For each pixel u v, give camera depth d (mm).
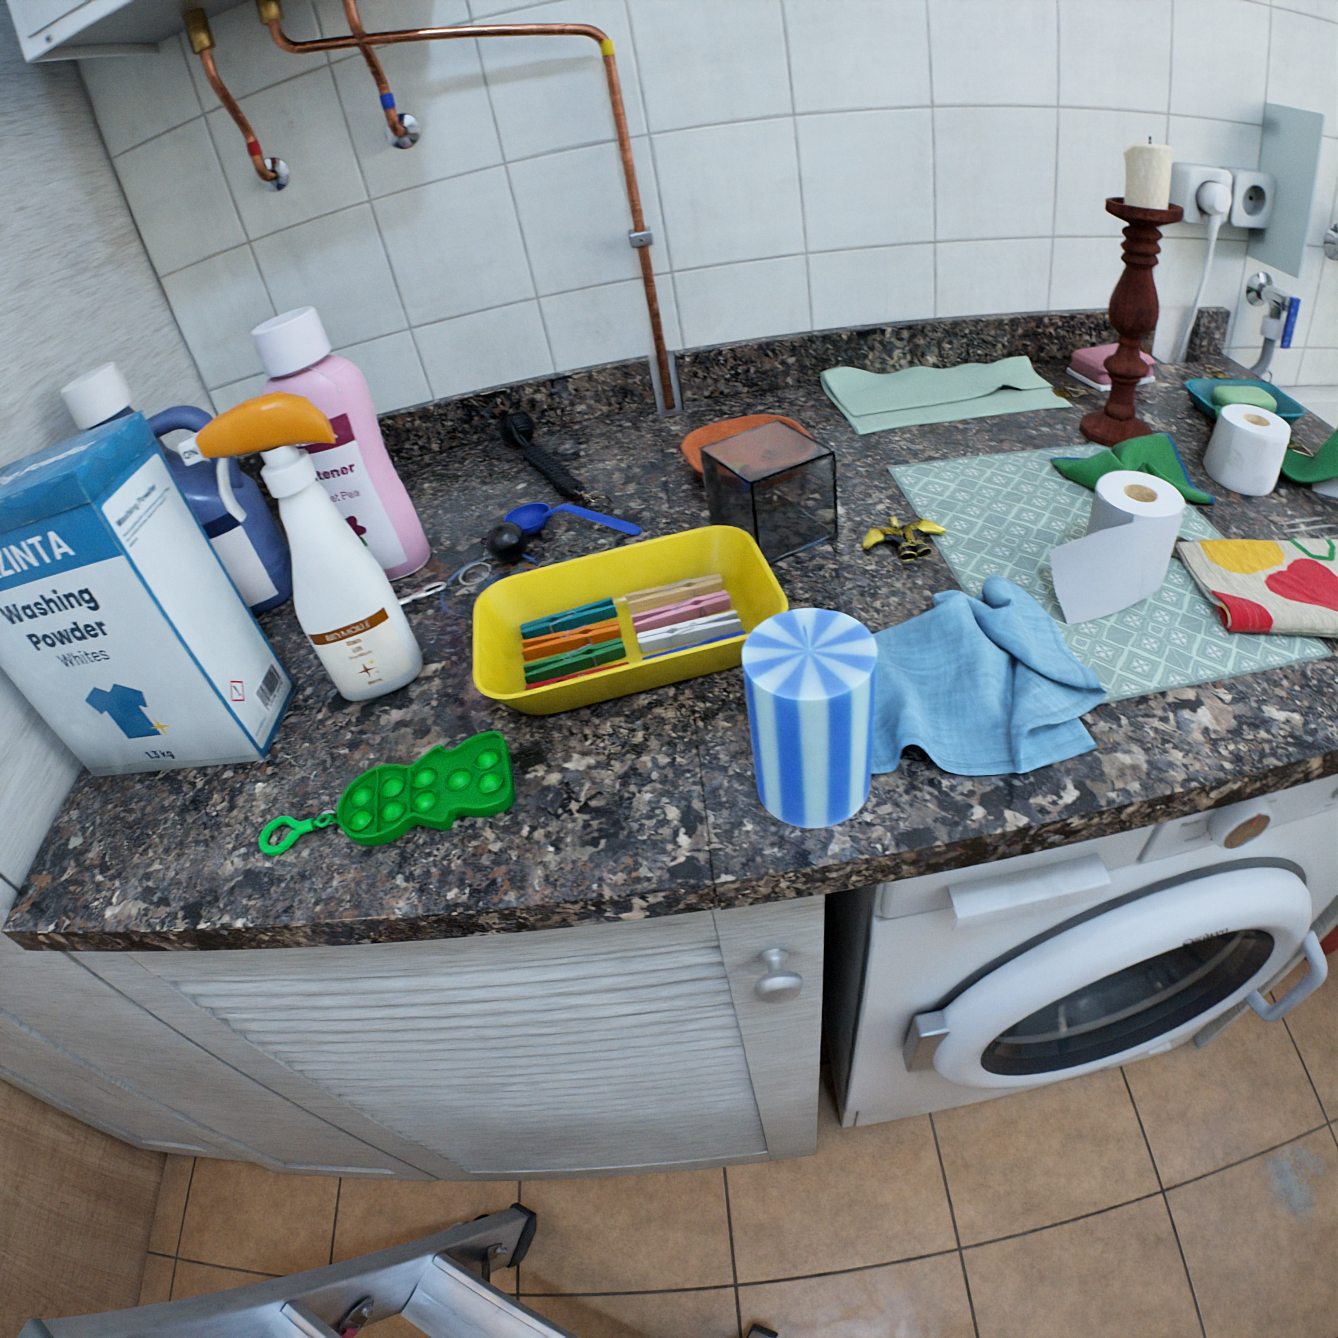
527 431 797
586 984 517
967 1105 1014
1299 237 618
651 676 474
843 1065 888
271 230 668
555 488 719
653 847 406
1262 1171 810
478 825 435
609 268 740
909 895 502
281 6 513
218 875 432
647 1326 849
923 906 516
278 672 538
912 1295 826
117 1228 897
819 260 744
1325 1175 768
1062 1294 776
